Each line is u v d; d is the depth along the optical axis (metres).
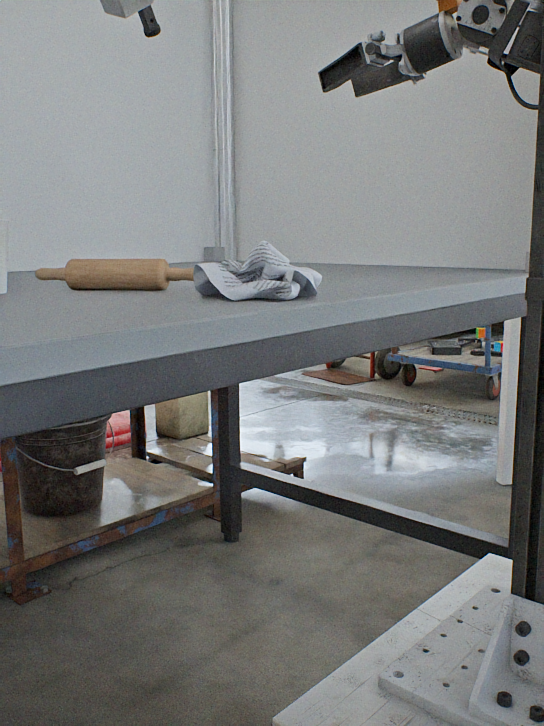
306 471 2.478
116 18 1.523
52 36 1.419
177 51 1.654
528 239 1.317
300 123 1.626
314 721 0.527
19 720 1.231
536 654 0.539
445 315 0.995
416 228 1.467
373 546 1.890
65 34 1.440
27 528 1.786
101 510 1.896
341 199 1.581
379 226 1.526
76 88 1.472
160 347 0.606
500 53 0.777
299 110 1.623
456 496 2.235
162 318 0.649
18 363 0.510
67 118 1.465
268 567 1.778
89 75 1.491
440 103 1.394
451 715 0.522
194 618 1.548
